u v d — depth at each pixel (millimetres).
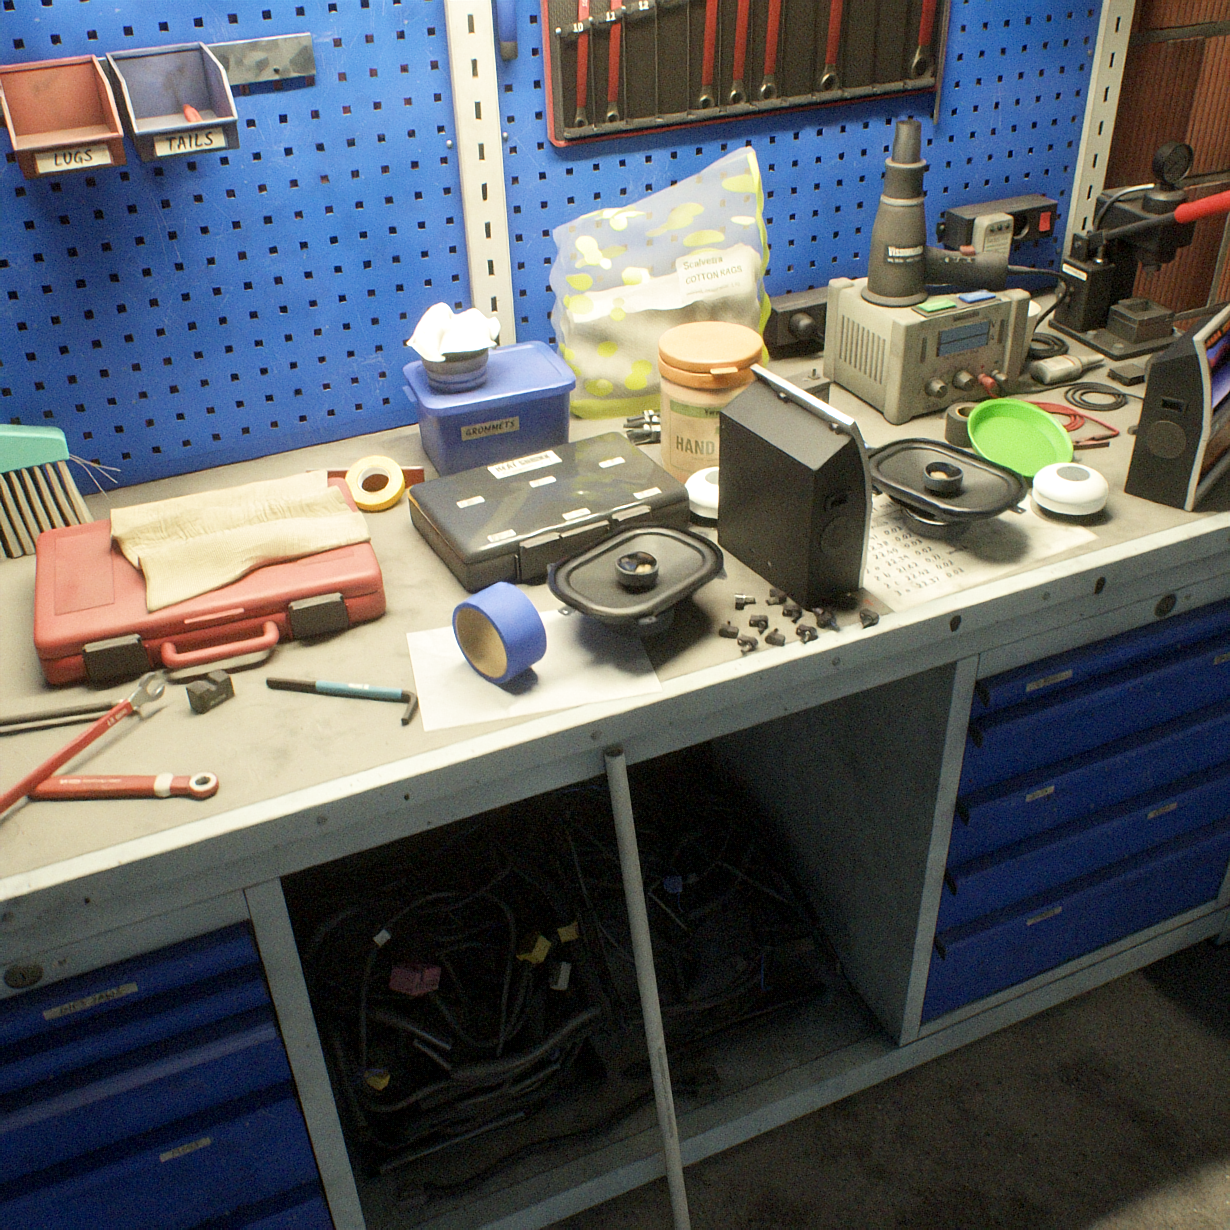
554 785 1335
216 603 1361
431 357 1589
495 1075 1733
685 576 1371
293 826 1196
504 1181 1740
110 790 1202
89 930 1187
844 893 1930
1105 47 1954
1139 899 1968
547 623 1416
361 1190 1735
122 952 1219
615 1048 1909
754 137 1807
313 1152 1517
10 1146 1289
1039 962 1940
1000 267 1758
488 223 1734
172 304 1600
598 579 1386
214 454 1720
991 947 1861
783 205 1881
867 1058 1881
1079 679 1620
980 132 1955
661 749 1372
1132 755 1713
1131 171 2174
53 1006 1191
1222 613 1639
